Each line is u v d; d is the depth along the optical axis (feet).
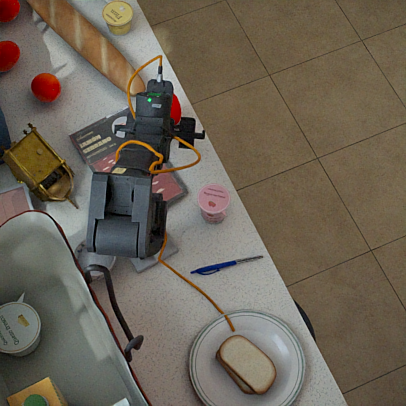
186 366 4.845
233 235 5.207
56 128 5.539
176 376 4.819
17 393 4.166
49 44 5.835
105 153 5.413
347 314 7.560
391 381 7.295
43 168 5.100
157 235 4.908
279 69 8.720
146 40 5.853
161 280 5.075
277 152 8.288
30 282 4.920
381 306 7.594
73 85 5.687
